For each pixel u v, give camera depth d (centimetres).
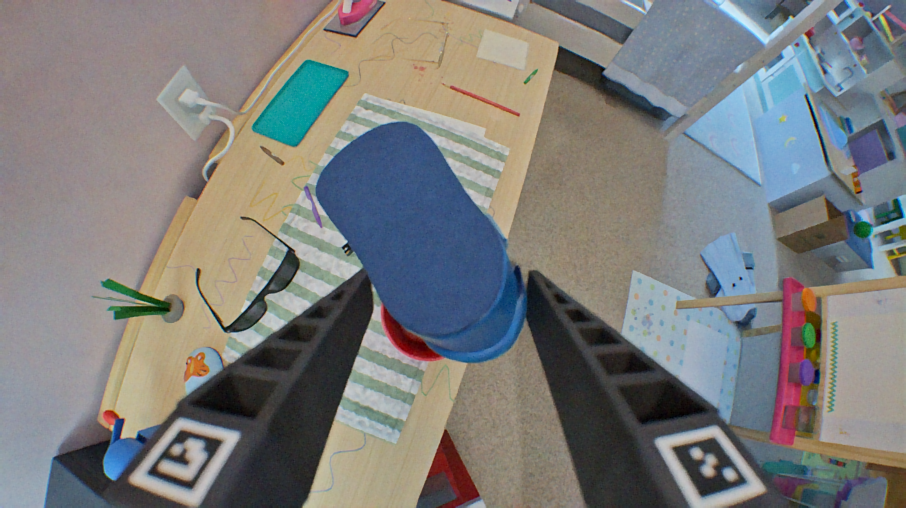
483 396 103.1
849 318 55.2
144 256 40.9
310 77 54.2
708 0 78.2
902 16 142.8
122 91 27.4
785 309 67.6
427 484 76.7
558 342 8.8
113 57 24.1
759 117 167.5
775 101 163.9
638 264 124.1
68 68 19.4
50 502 22.4
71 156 23.8
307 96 53.0
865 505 42.6
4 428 18.2
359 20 58.9
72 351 29.2
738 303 93.7
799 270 143.1
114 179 31.1
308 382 6.6
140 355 38.1
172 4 28.1
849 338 53.6
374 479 39.4
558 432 102.7
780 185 143.1
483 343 11.8
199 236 44.4
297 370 6.3
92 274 31.2
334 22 58.6
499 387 104.5
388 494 39.1
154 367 38.1
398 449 41.1
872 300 50.1
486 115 57.1
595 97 145.6
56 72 18.3
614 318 116.4
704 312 123.3
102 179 29.2
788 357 61.8
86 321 31.3
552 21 114.4
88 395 32.6
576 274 118.8
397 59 58.2
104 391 36.0
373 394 42.3
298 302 44.1
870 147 110.9
